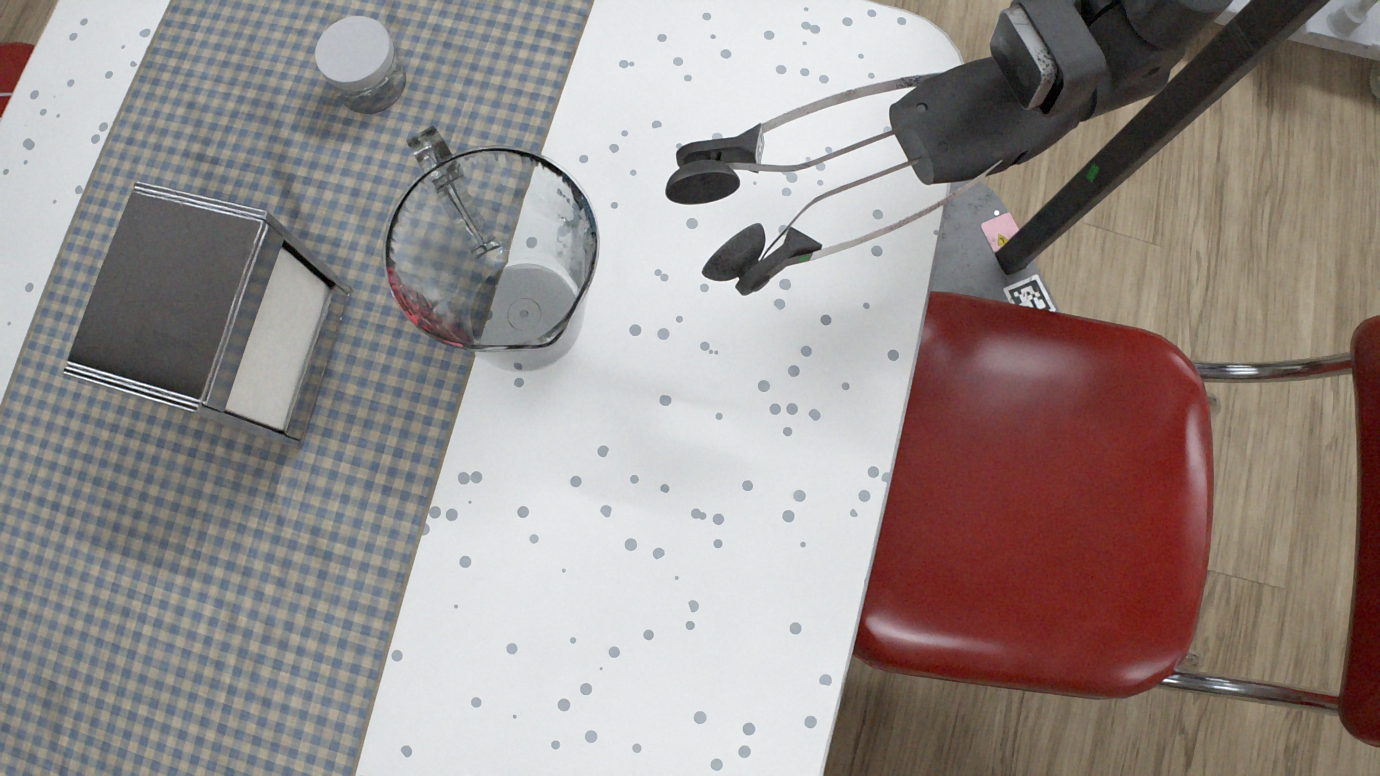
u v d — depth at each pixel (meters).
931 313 0.909
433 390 0.608
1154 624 0.849
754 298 0.628
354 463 0.597
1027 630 0.845
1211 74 0.735
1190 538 0.870
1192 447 0.888
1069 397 0.891
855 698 1.294
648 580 0.588
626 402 0.611
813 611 0.587
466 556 0.588
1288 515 1.365
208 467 0.593
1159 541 0.865
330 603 0.578
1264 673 1.314
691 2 0.675
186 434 0.597
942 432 0.880
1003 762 1.280
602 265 0.630
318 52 0.602
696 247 0.635
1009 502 0.867
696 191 0.483
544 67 0.659
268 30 0.661
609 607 0.584
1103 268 1.439
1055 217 1.079
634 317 0.623
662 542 0.593
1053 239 1.141
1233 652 1.319
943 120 0.462
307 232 0.628
